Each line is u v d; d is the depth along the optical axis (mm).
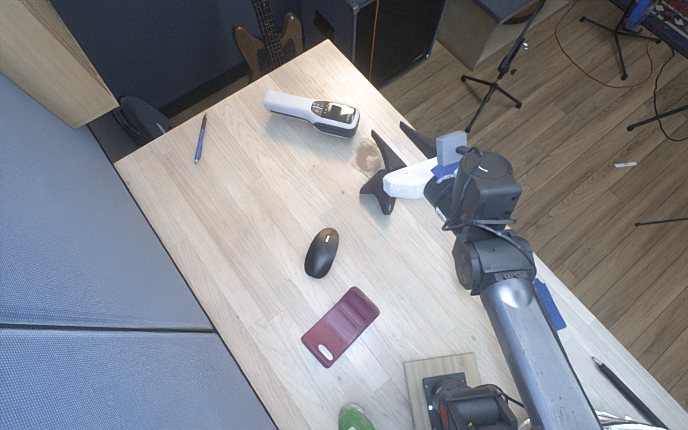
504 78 2021
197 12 1534
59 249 379
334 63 899
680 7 2223
